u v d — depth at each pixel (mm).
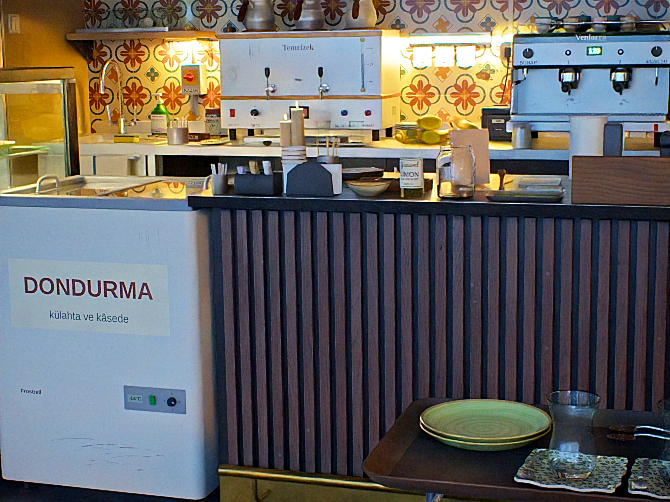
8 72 3606
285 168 3173
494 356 3131
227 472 3304
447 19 5310
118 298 3371
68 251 3396
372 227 3175
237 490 3440
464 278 3136
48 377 3485
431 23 5335
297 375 3312
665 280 2966
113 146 5247
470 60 5293
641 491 1356
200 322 3337
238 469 3297
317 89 5184
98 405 3449
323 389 3294
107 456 3467
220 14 5631
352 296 3224
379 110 5116
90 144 5280
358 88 5128
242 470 3293
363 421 3284
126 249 3339
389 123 5234
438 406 1635
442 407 1637
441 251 3128
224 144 5129
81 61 5829
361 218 3194
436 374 3187
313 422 3319
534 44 4773
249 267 3317
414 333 3206
